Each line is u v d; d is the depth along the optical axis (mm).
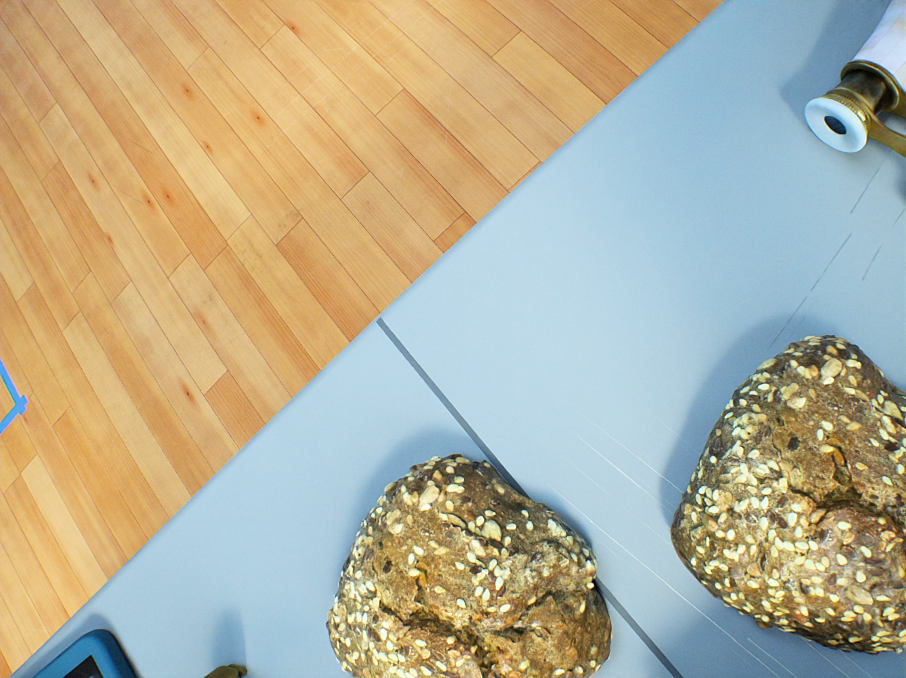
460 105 1077
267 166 1168
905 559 164
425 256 1066
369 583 212
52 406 1261
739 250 224
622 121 240
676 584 219
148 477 1175
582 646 207
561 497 233
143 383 1197
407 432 251
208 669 265
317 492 258
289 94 1173
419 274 1066
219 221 1184
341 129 1134
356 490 254
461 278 251
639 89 240
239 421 1130
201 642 267
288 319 1122
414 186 1084
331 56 1157
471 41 1085
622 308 234
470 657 191
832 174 218
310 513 258
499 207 251
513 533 216
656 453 226
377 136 1113
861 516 166
